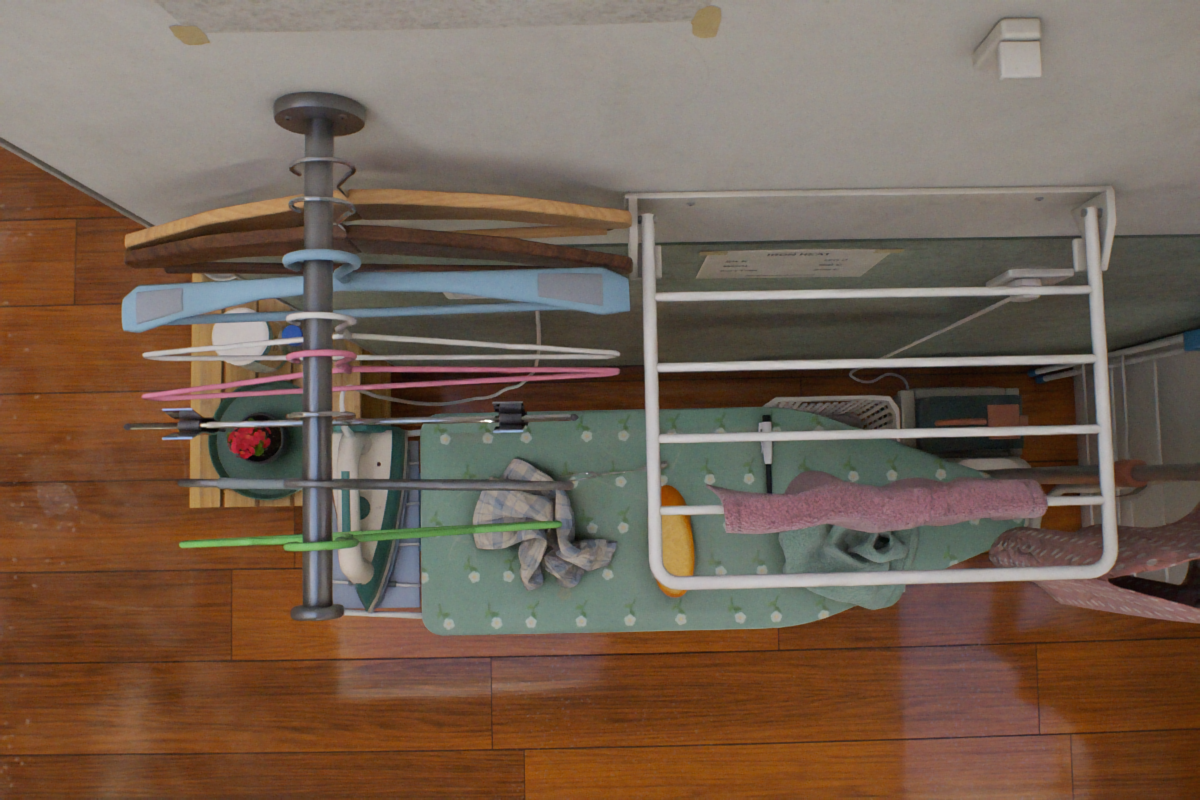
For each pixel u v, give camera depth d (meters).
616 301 0.831
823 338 1.847
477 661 2.226
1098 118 0.730
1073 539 1.137
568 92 0.667
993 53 0.586
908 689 2.223
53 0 0.521
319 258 0.661
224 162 0.790
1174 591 1.107
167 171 0.808
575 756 2.210
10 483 2.256
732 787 2.205
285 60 0.605
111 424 2.267
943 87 0.668
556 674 2.224
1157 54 0.618
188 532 2.248
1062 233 1.079
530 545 1.423
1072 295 1.452
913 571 0.874
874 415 2.168
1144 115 0.725
